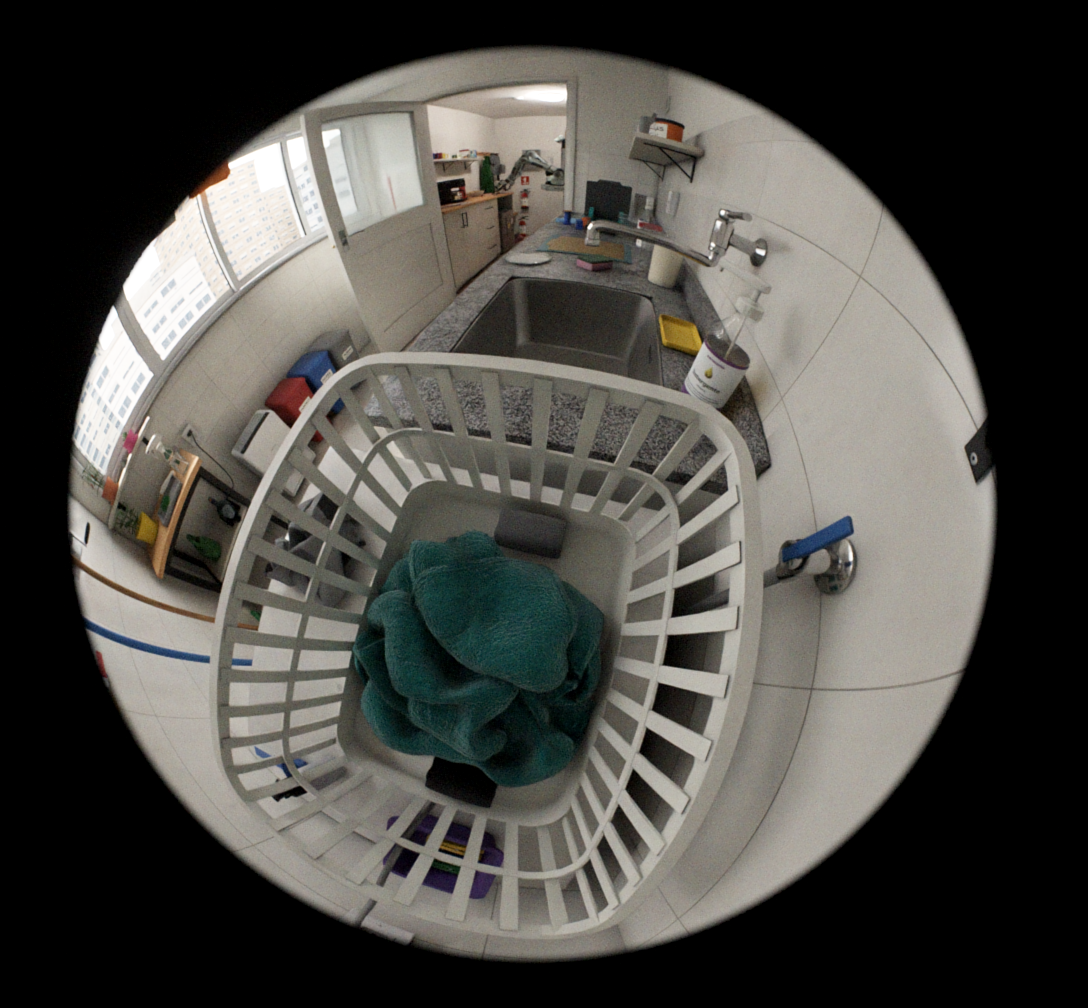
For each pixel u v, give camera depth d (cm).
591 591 30.6
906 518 7.0
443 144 109.6
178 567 63.4
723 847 7.1
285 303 100.0
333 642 21.5
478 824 15.1
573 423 37.0
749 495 13.7
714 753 8.1
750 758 13.9
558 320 69.3
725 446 15.9
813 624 15.0
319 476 19.0
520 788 20.8
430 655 23.1
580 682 23.8
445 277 184.3
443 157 116.9
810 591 16.7
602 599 30.2
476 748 17.7
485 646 21.5
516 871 8.8
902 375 6.0
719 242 24.0
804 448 20.5
